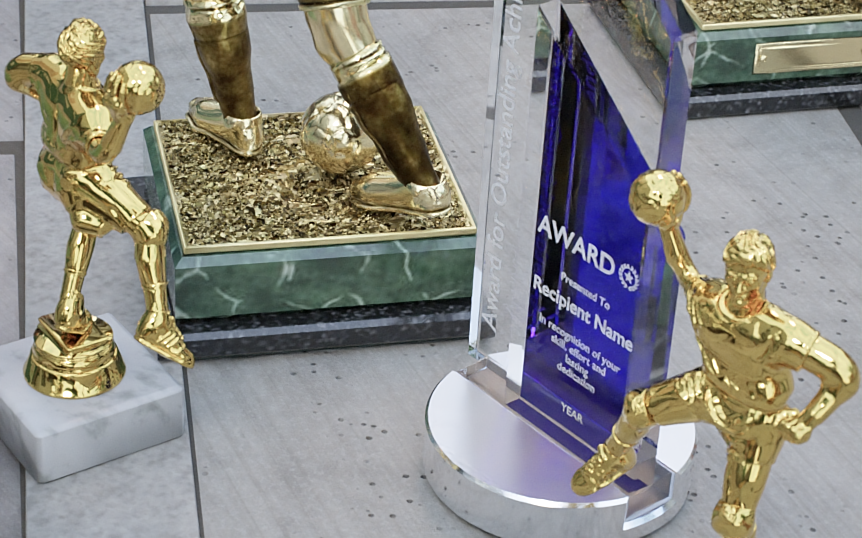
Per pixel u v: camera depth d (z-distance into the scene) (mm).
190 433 832
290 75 1081
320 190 896
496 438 800
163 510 787
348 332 874
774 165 1031
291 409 847
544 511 772
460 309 886
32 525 776
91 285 907
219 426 835
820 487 824
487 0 1167
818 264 958
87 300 898
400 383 865
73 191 752
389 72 851
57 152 751
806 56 1070
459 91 1076
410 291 880
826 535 800
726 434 669
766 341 645
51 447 788
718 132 1055
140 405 804
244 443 827
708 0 1076
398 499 804
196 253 855
